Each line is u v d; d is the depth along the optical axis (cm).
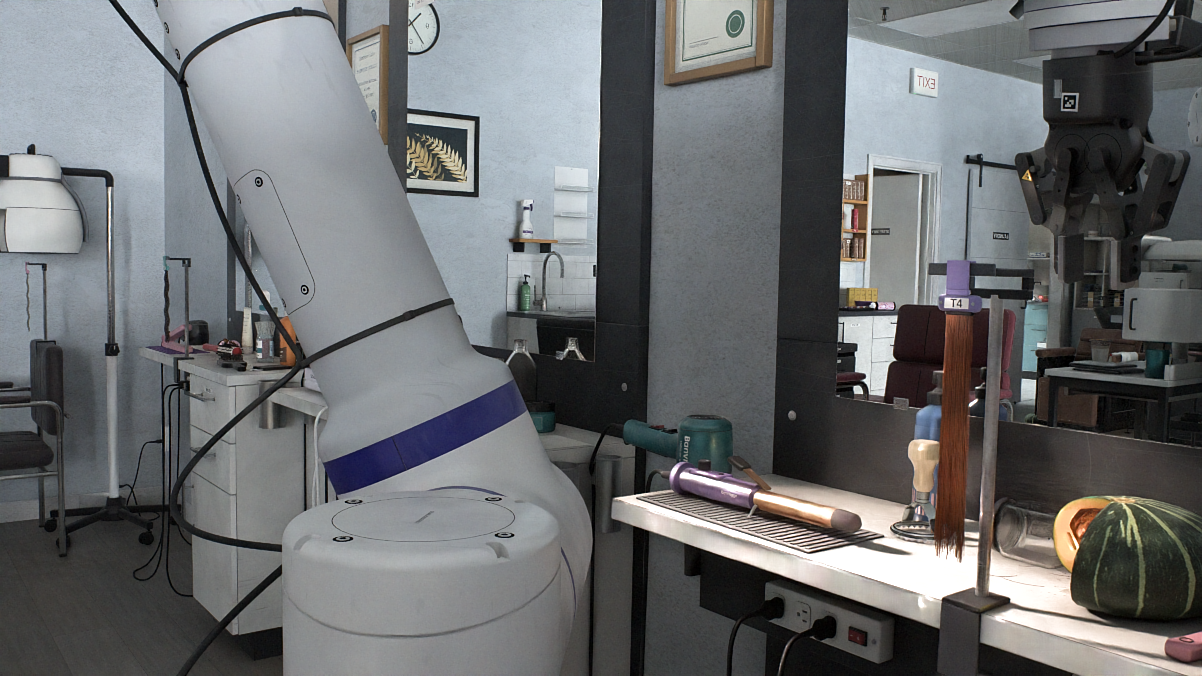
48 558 392.9
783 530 126.1
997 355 98.7
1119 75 69.4
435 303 73.6
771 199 166.5
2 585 358.4
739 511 136.3
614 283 196.2
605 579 189.8
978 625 97.1
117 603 343.8
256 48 70.1
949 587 105.4
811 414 157.2
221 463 296.2
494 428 71.7
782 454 162.3
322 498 307.2
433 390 70.2
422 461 69.2
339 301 70.8
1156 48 73.8
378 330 70.8
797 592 133.9
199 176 429.5
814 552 118.0
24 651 298.6
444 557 50.7
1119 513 97.7
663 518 135.1
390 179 74.4
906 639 123.5
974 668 97.5
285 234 71.1
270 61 70.3
